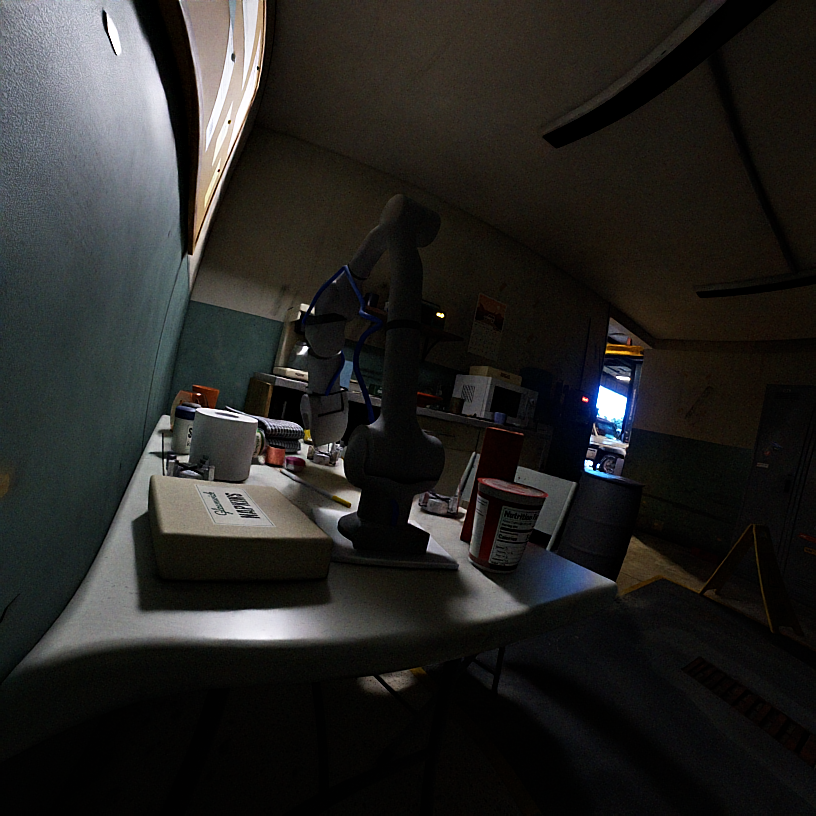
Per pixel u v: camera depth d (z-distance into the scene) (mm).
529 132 1616
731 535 3160
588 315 3551
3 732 161
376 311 2213
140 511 368
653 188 1713
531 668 1281
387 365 501
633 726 1019
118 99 221
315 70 1445
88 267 234
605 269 2981
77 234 203
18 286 160
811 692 1487
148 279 500
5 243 150
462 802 721
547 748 887
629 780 865
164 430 814
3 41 150
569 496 1046
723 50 1123
